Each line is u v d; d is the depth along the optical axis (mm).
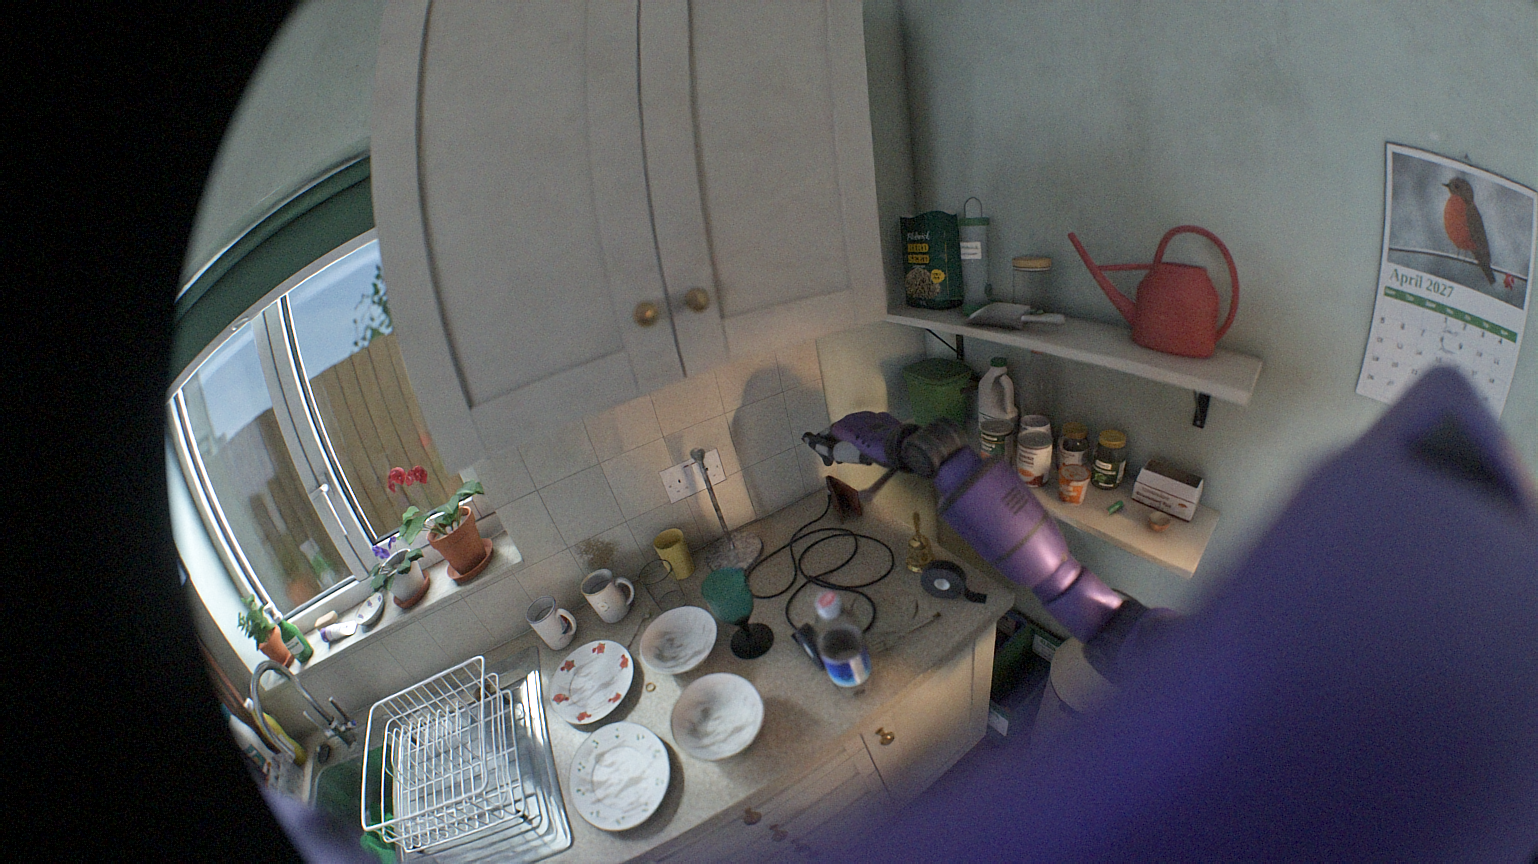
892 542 957
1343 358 501
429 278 271
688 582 849
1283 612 52
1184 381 561
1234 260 599
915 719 794
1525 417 225
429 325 286
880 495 1352
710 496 857
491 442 380
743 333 602
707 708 560
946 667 802
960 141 921
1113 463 848
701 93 438
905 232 995
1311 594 53
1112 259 779
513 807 301
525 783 363
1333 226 442
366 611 375
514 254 351
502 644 610
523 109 287
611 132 376
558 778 394
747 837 538
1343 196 408
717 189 510
